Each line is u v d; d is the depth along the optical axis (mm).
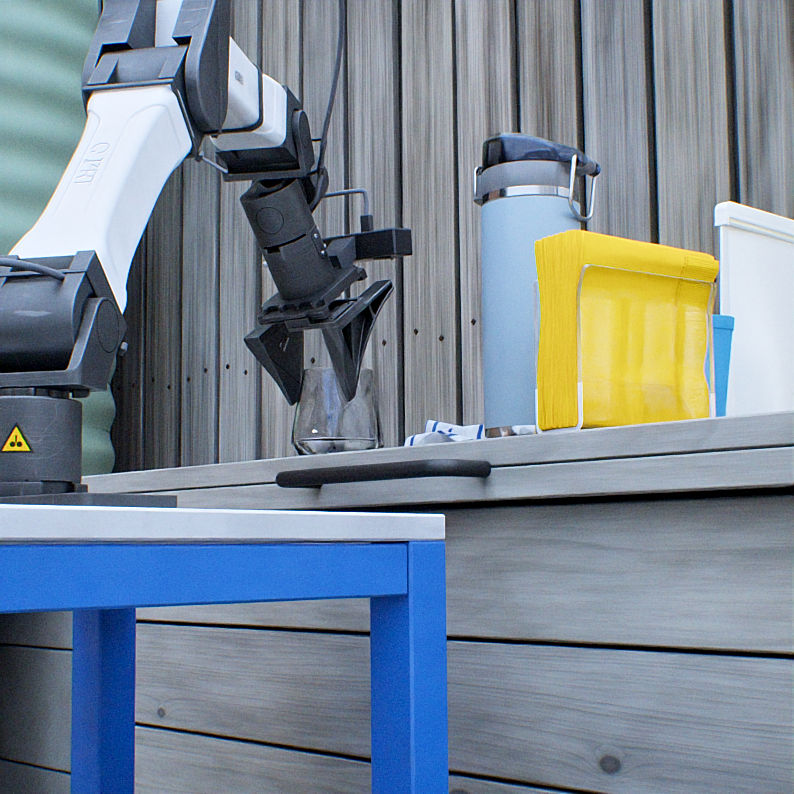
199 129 1033
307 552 769
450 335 1888
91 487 1348
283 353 1371
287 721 1136
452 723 997
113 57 1024
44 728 2081
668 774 857
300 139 1264
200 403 2315
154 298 2442
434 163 1933
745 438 806
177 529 699
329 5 2123
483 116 1863
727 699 829
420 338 1931
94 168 925
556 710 926
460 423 1875
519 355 1096
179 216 2401
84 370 815
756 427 801
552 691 929
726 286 1129
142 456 2445
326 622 1107
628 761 880
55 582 645
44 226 887
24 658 2140
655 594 872
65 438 814
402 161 2002
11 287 841
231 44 1137
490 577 978
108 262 871
